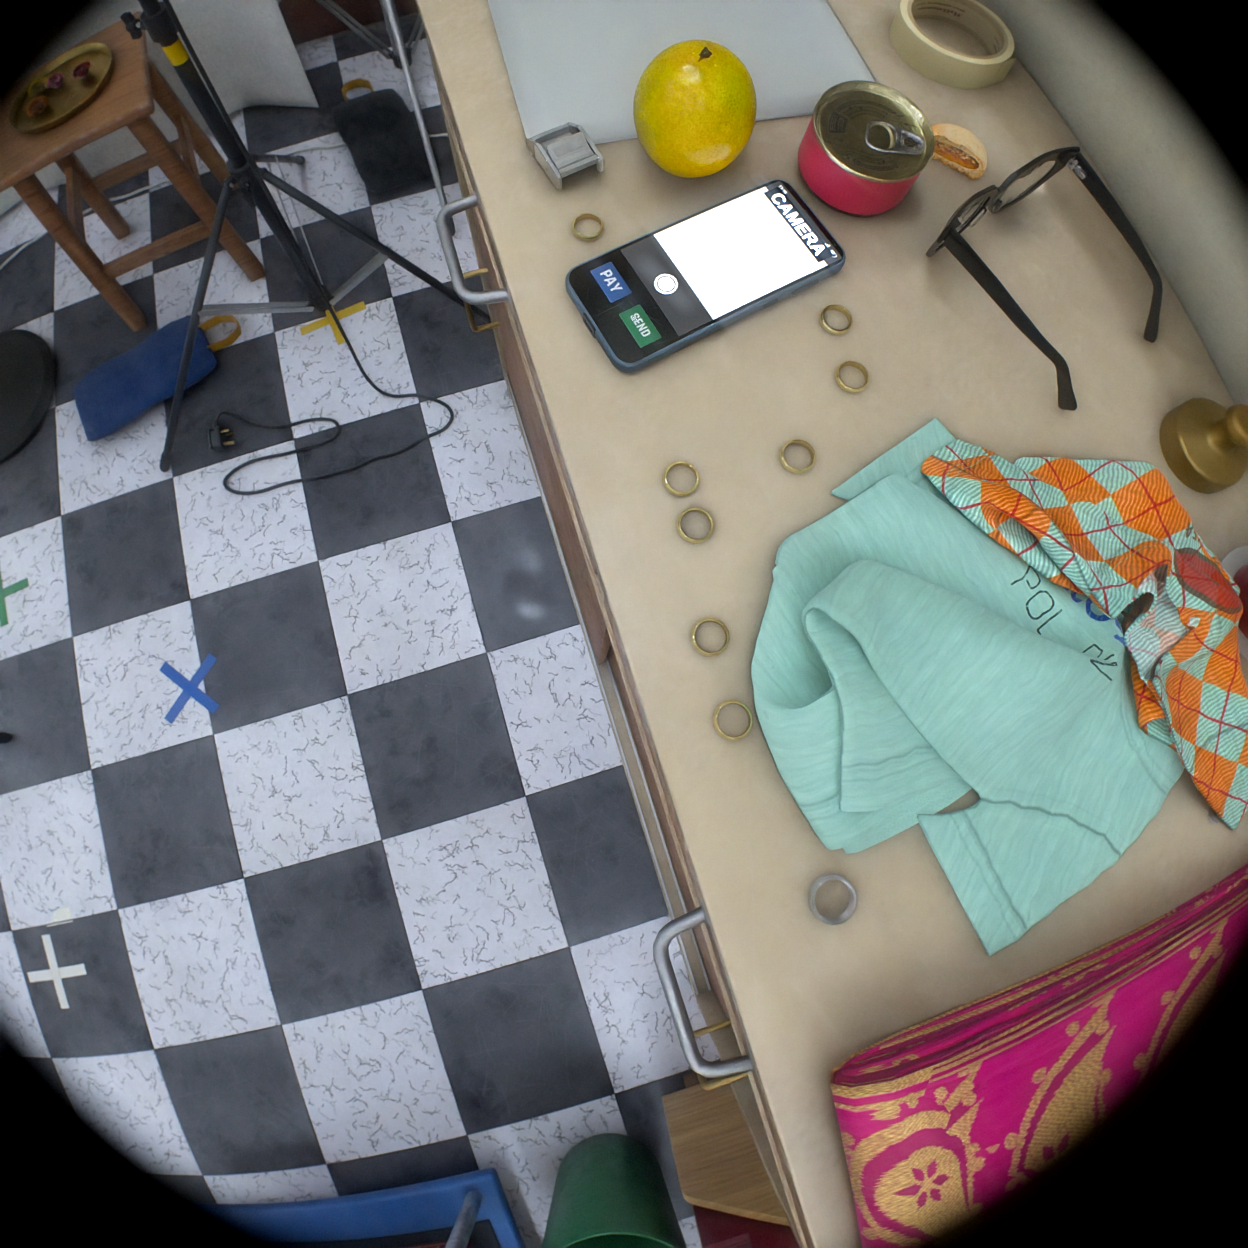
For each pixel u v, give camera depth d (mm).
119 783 1071
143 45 913
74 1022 968
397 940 1022
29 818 1051
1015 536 328
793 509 357
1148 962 273
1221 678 326
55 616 1138
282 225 1017
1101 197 369
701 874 313
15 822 1048
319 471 1208
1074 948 303
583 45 433
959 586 330
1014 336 385
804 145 388
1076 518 339
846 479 362
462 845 1059
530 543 1180
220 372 1256
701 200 405
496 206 402
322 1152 936
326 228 1337
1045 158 364
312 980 1004
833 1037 295
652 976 1014
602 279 379
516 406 1150
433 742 1097
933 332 385
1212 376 383
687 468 362
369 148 1331
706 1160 750
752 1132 580
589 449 364
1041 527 313
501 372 1259
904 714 305
